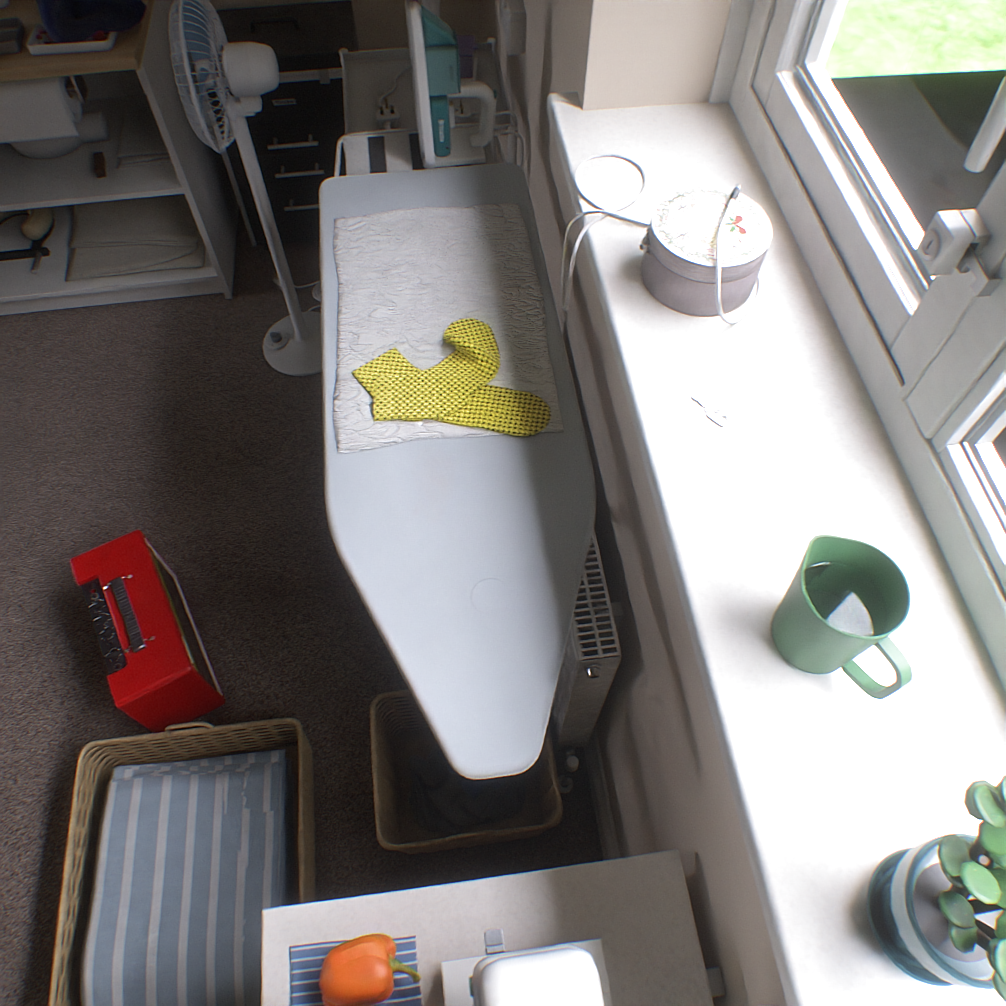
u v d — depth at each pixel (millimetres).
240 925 1448
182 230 2438
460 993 828
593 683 1260
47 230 2461
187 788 1577
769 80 1038
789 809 658
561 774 1750
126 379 2315
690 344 922
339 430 1148
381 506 1084
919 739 688
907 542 789
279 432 2220
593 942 854
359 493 1095
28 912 1593
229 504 2099
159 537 2046
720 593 759
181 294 2481
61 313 2450
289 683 1850
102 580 1698
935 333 759
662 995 900
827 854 640
